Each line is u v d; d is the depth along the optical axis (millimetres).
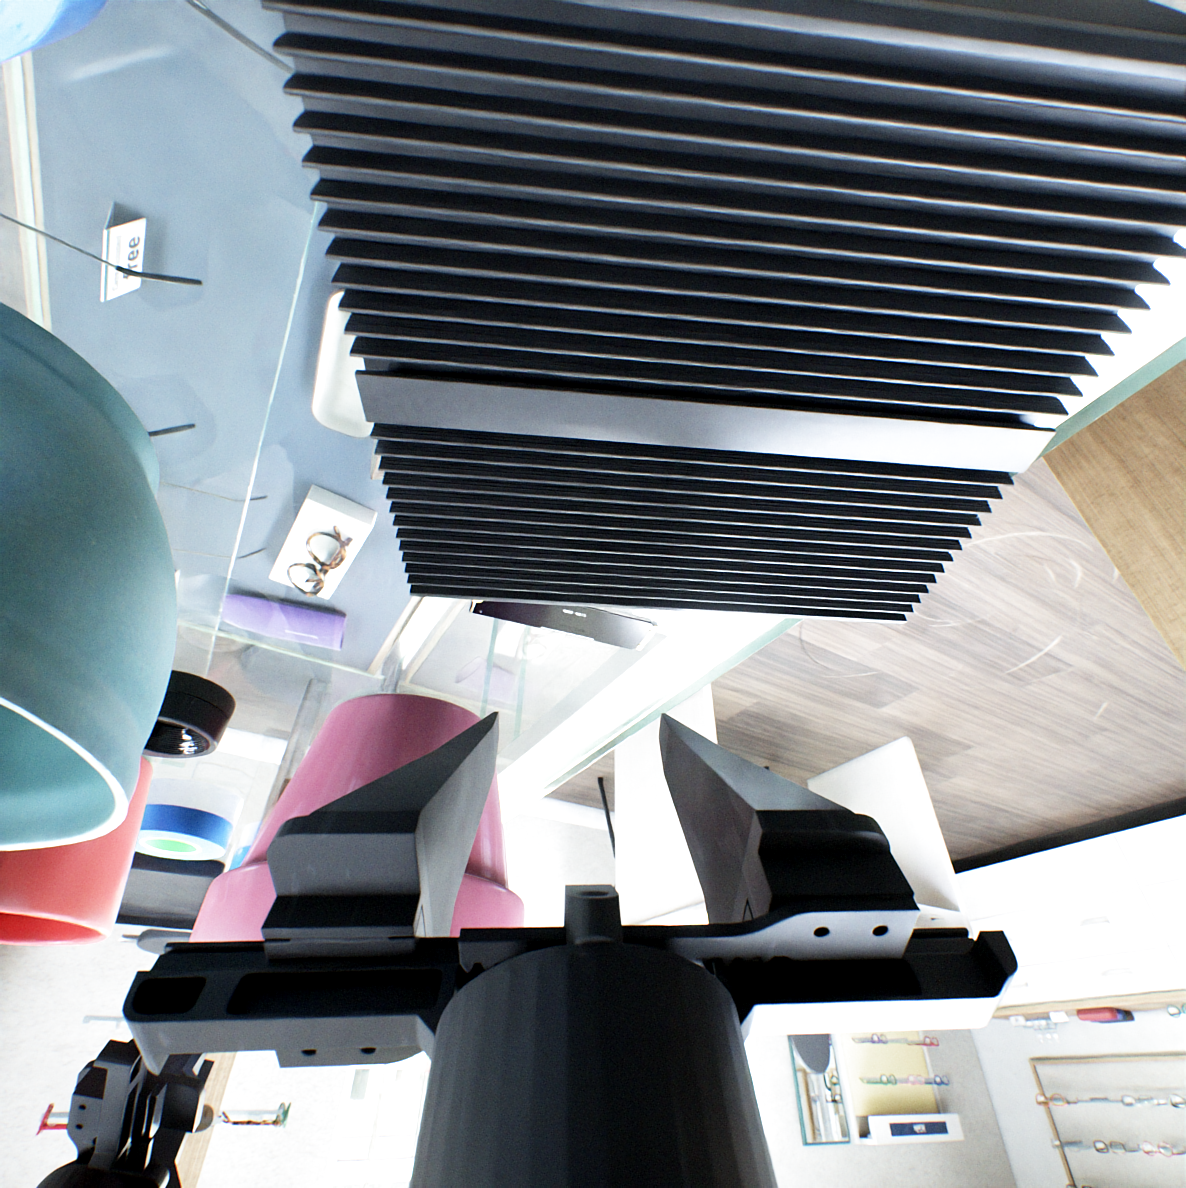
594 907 111
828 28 80
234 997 119
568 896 117
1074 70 88
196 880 595
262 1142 1873
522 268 105
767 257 106
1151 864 2936
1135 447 1119
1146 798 3001
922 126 88
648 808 2018
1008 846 3557
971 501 149
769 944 124
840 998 124
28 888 304
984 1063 3563
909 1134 2930
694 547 161
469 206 97
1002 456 134
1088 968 3004
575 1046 92
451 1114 92
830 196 101
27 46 110
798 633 1919
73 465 141
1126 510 1097
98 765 136
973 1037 3653
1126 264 108
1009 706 2284
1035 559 1654
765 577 168
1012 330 117
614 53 83
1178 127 93
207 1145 1343
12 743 201
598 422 127
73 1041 1779
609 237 105
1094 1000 2930
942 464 136
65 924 367
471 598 172
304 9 79
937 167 92
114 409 178
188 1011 115
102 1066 296
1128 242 102
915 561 165
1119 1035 3117
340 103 91
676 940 122
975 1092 3445
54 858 317
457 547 159
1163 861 2903
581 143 94
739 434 129
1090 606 1814
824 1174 2743
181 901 660
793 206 98
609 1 78
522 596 173
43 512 129
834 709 2300
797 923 122
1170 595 999
